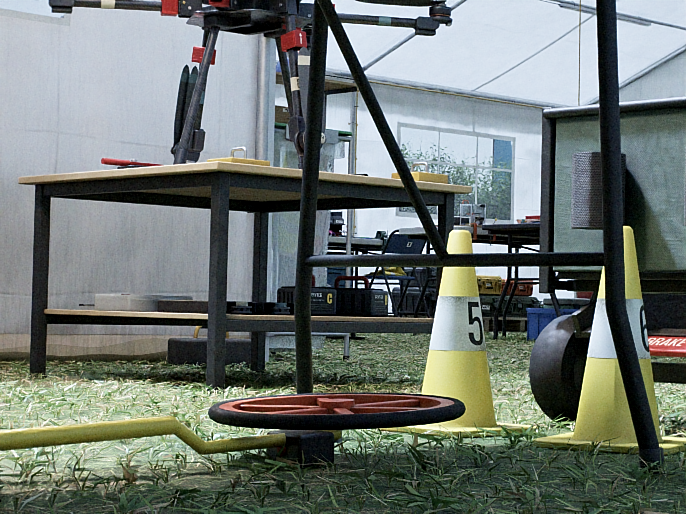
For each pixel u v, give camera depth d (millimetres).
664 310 7343
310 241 2428
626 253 2372
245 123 5429
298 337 2442
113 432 1826
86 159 5003
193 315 3651
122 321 4260
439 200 4043
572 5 13595
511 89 15224
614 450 2283
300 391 2460
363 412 2018
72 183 3998
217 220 3570
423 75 14447
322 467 1984
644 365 2354
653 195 2635
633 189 2664
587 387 2367
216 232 3571
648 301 7413
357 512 1420
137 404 2942
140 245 5136
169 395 3466
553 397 2761
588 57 14892
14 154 4832
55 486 1713
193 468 1935
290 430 2015
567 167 2767
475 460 2040
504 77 14882
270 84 5480
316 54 2423
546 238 2796
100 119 5038
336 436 2028
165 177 3722
